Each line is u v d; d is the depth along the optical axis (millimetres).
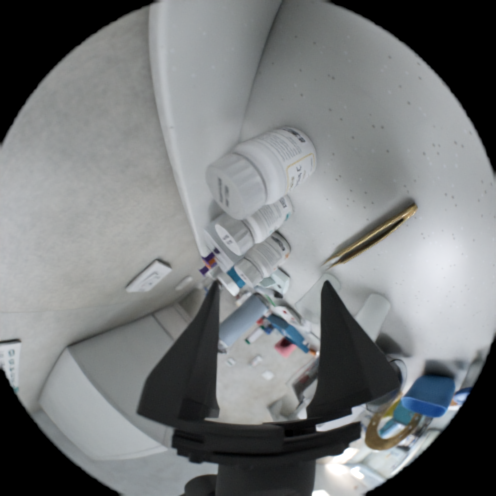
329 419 60
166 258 330
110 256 160
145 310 586
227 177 73
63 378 137
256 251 199
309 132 84
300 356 1671
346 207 104
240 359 1560
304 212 146
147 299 475
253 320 523
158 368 55
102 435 116
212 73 53
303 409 146
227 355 1546
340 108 55
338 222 120
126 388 249
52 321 105
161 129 88
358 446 1378
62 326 134
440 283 54
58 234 71
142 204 145
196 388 59
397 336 119
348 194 95
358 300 155
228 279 389
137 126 71
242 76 65
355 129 59
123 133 67
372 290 128
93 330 260
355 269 134
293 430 60
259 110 96
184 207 202
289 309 380
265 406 1475
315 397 86
